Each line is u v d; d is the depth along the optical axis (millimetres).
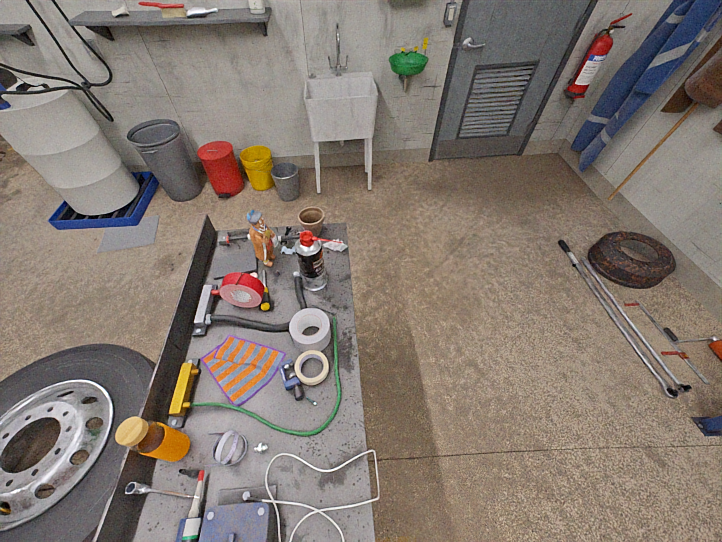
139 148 2517
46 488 1592
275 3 2215
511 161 3219
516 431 1667
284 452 851
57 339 2105
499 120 2980
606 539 1406
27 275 2464
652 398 1757
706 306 2090
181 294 1073
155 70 2497
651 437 1641
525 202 2814
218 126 2864
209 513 709
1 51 2387
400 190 2980
